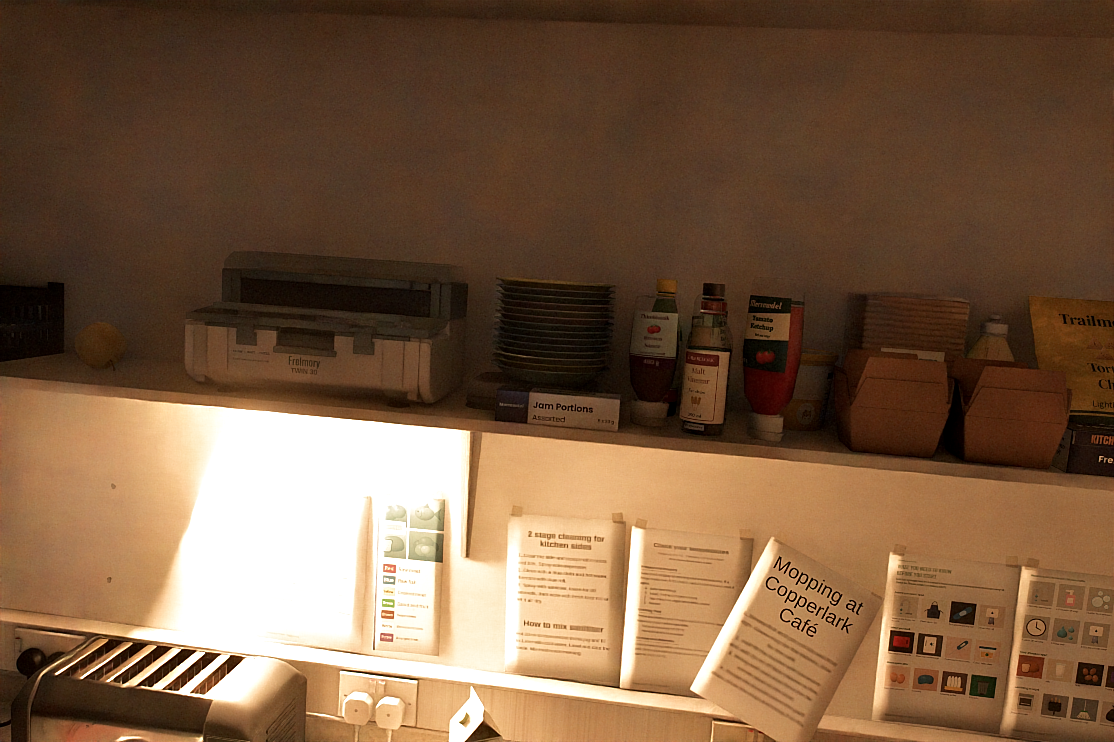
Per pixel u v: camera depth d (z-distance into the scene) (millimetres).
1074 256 1318
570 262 1424
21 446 1602
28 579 1632
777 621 1415
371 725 1515
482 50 1404
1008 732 1411
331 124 1452
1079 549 1367
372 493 1518
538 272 1433
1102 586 1367
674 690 1479
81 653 1455
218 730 1313
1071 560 1370
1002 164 1317
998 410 1095
